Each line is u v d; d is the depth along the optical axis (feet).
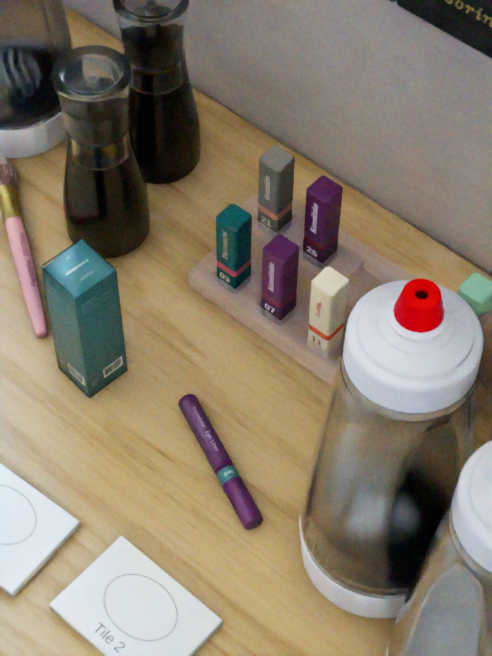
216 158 3.753
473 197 3.410
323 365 3.379
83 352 3.171
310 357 3.392
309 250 3.402
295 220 3.634
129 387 3.341
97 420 3.288
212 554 3.095
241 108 3.837
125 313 3.463
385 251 3.578
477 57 3.093
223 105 3.886
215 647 2.972
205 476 3.205
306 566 3.039
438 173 3.442
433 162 3.428
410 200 3.587
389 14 3.196
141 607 2.997
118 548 3.075
